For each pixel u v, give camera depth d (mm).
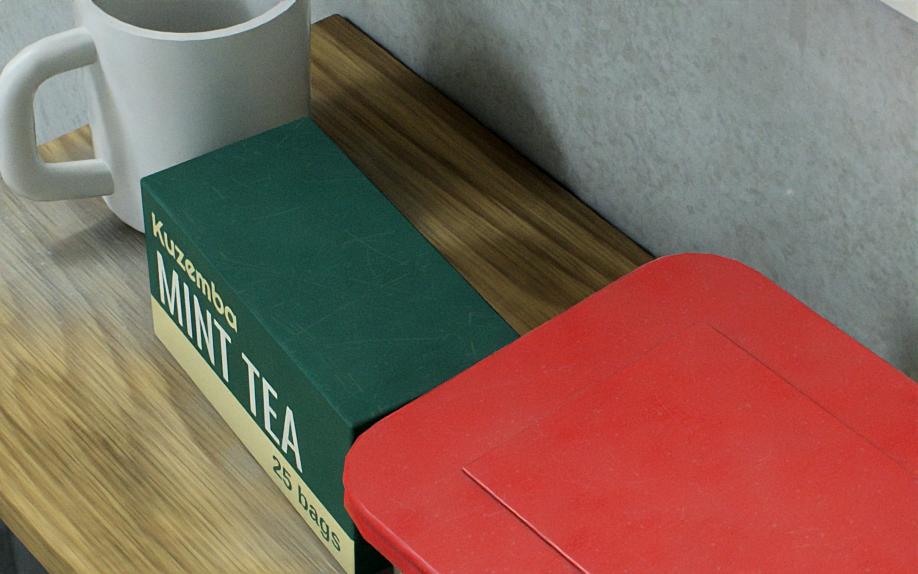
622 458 633
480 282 819
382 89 898
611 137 825
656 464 632
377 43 926
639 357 664
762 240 780
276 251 727
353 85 900
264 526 735
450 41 882
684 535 613
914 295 730
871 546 612
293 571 722
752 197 775
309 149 764
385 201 745
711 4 749
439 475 630
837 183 737
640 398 650
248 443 754
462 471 631
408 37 905
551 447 636
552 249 832
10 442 760
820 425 643
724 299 682
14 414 769
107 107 799
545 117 853
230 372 744
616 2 789
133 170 811
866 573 605
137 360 788
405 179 859
